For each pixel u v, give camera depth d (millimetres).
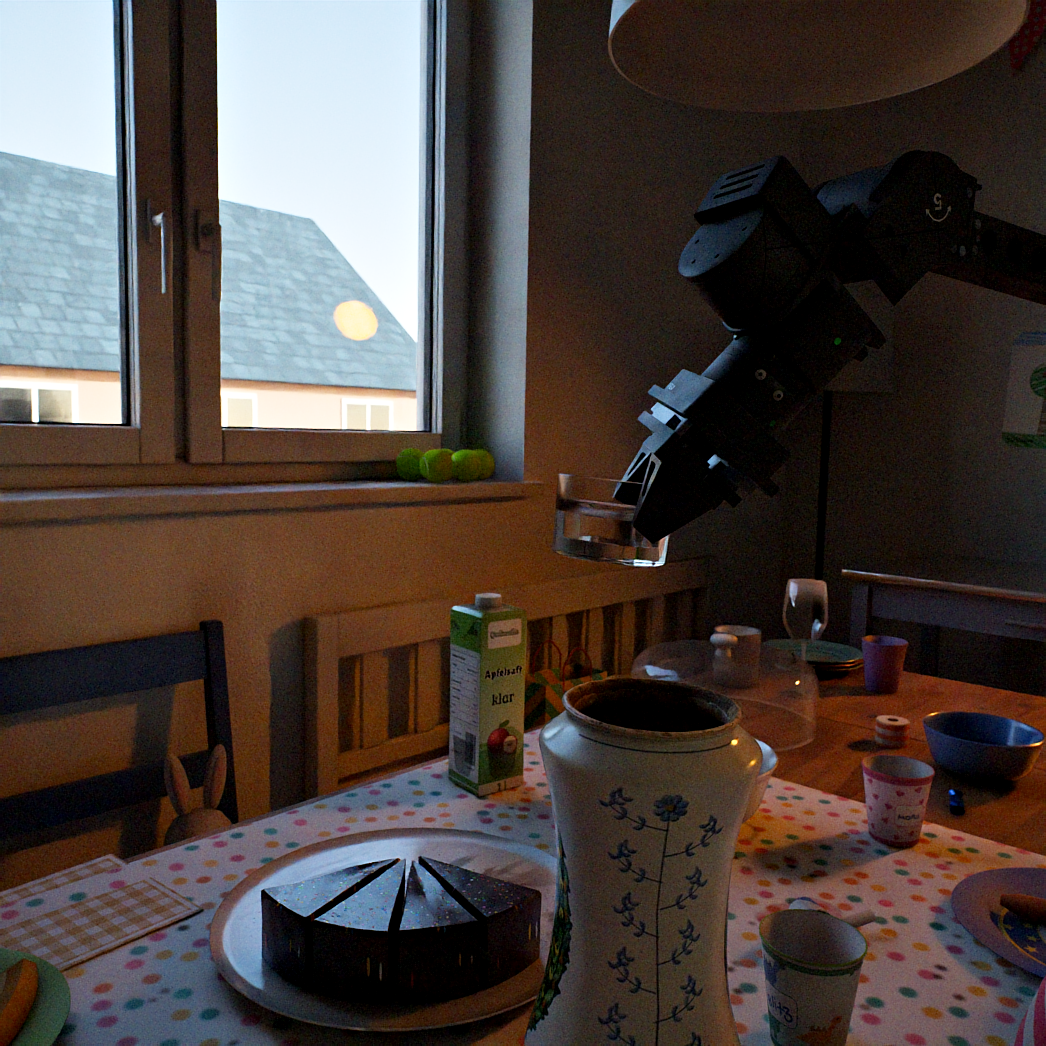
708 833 529
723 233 495
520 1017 680
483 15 2012
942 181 516
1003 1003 709
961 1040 664
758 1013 691
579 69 2036
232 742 1538
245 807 1566
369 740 1695
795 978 625
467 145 2046
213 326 1618
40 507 1251
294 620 1608
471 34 2029
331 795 1090
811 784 1155
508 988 696
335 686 1613
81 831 1366
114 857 915
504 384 2030
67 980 714
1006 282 612
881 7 993
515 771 1118
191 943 769
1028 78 2363
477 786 1088
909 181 503
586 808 534
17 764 1293
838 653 1779
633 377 2270
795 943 684
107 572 1364
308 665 1599
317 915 696
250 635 1547
